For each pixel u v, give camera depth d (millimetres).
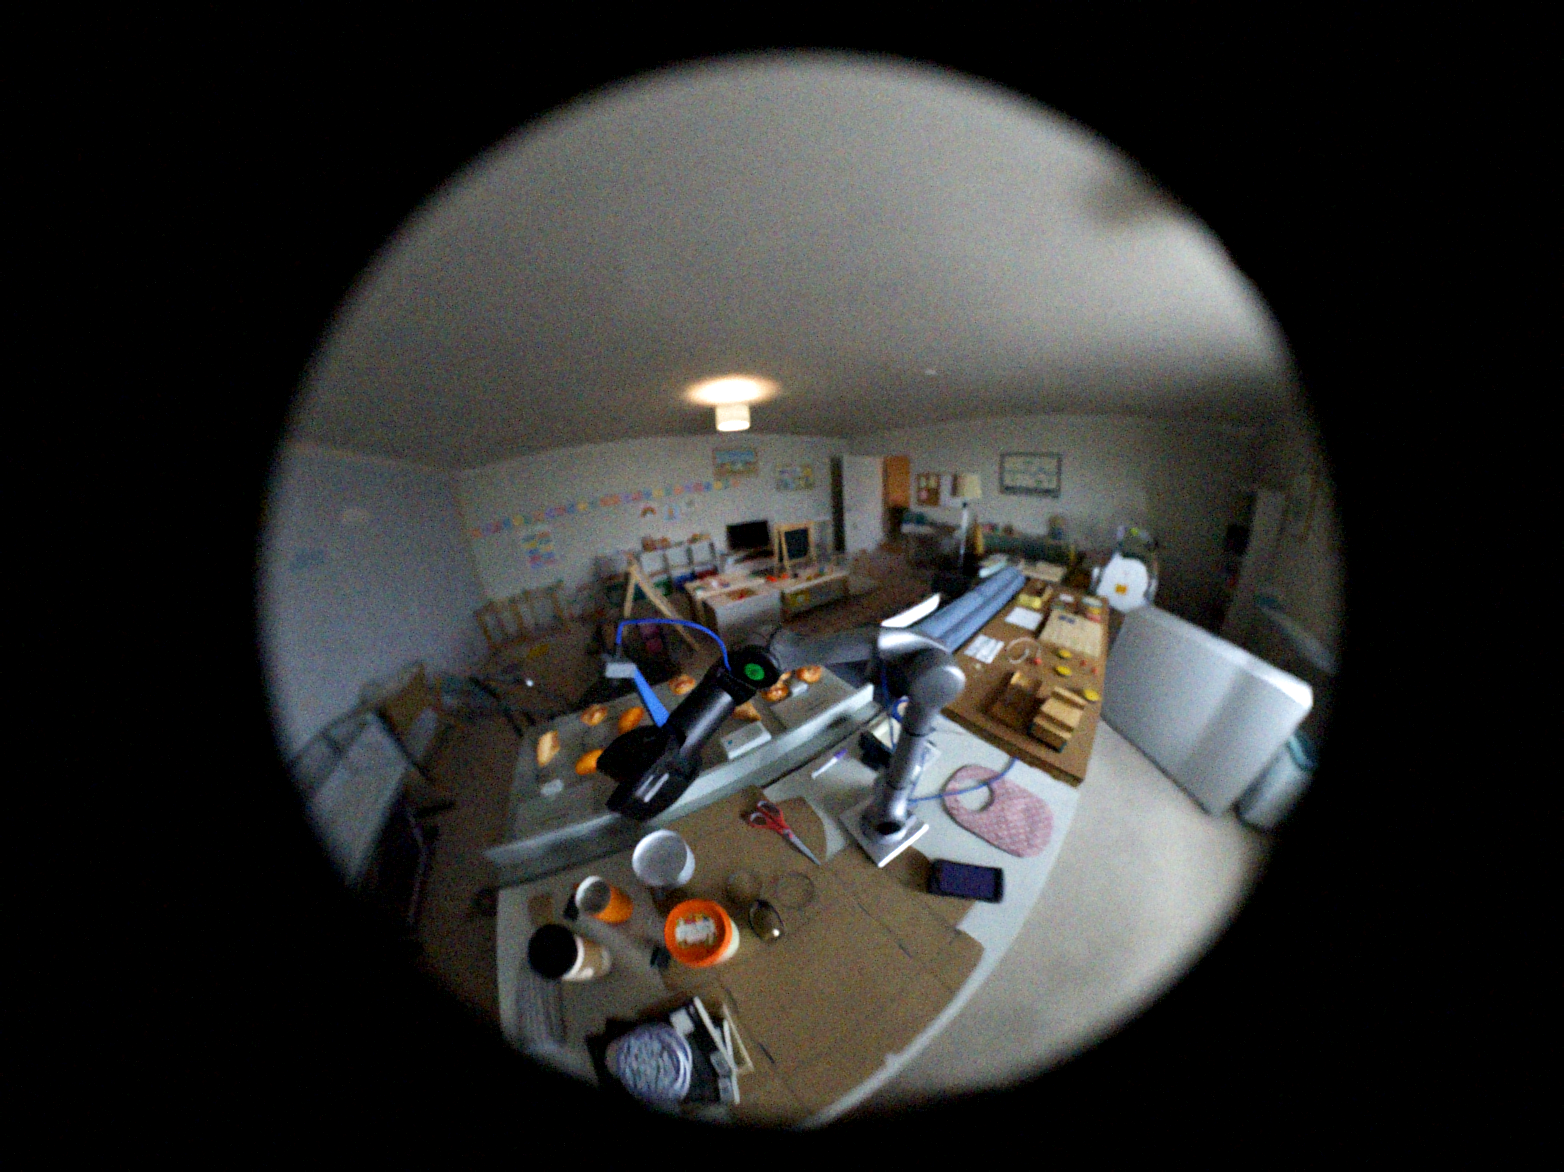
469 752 1162
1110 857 531
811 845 470
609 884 297
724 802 576
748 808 562
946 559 4302
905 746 368
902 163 268
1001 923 243
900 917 305
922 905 318
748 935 291
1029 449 2970
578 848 403
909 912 310
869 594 3721
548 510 3030
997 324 1066
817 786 618
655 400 2214
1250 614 799
